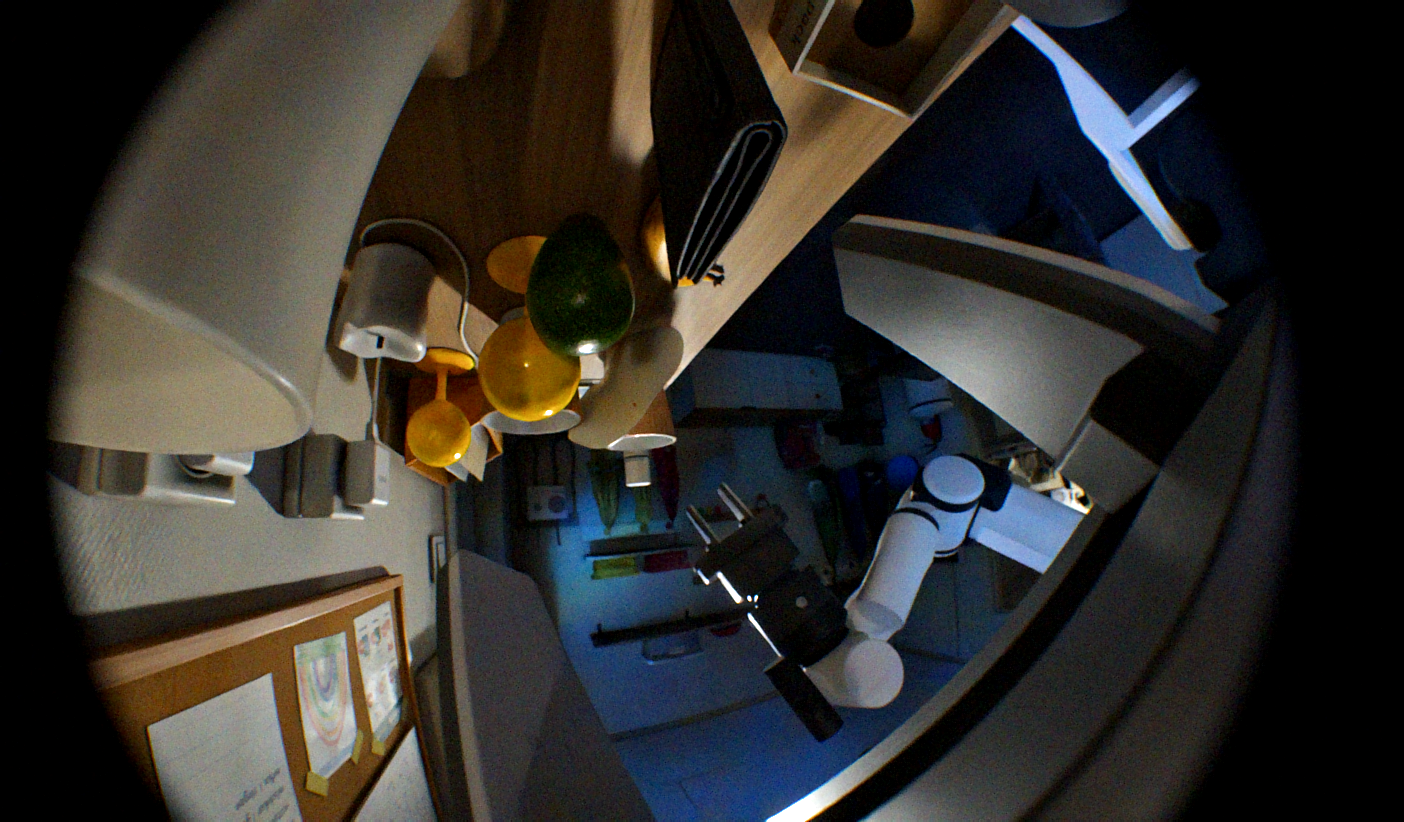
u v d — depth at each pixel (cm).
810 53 12.4
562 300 20.3
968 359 5.4
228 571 14.9
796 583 37.0
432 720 42.3
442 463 41.6
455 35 9.8
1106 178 90.8
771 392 254.5
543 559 223.5
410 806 27.6
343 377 32.0
